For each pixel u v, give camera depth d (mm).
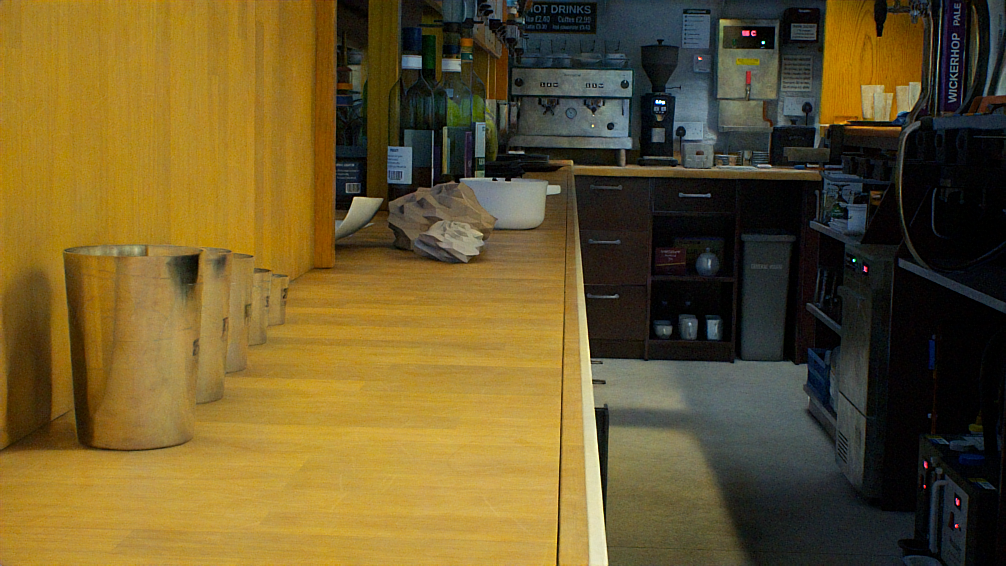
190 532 581
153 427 718
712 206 7029
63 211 789
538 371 967
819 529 4225
